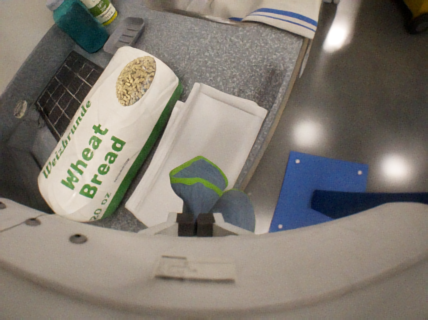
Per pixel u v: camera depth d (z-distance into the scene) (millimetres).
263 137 277
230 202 151
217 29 428
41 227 51
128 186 296
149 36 503
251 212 166
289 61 324
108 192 253
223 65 375
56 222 58
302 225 714
